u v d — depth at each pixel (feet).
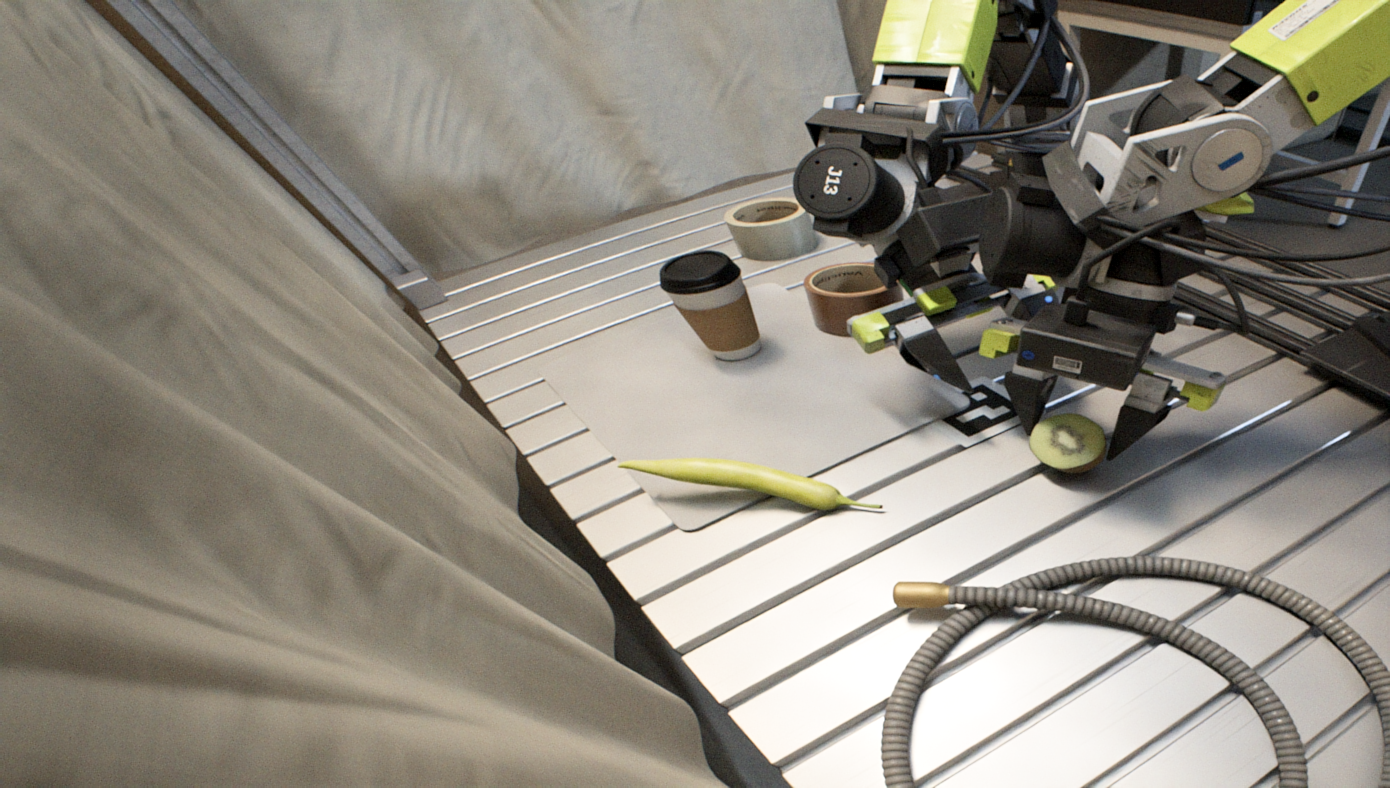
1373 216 1.203
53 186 0.530
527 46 1.990
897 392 1.836
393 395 1.271
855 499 1.659
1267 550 1.527
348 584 0.579
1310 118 0.973
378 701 0.393
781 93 2.546
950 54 1.300
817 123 1.268
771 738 1.275
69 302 0.503
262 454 0.540
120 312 0.549
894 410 1.791
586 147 2.362
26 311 0.376
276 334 0.785
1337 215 7.076
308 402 0.767
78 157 0.721
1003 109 1.483
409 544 0.694
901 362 1.917
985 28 1.327
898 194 1.324
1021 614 1.433
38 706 0.207
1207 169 1.004
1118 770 1.277
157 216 0.824
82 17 1.095
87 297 0.520
